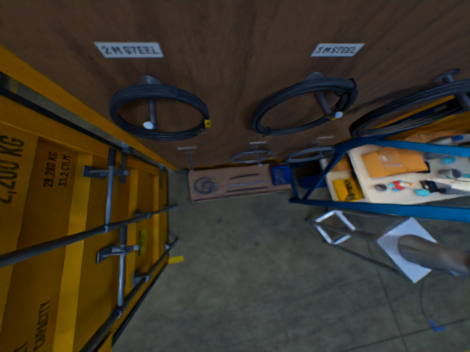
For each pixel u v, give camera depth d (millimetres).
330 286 1723
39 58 243
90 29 212
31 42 219
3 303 355
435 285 1835
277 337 1562
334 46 282
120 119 367
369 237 1115
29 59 243
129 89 289
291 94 332
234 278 1652
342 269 1778
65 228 548
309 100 456
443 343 1694
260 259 1721
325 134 801
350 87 330
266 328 1571
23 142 417
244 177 1603
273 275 1695
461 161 1163
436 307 1777
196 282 1609
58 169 540
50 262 490
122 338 1445
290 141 856
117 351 1419
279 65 312
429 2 226
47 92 410
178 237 1695
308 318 1628
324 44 275
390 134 836
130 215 957
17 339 398
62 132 527
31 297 434
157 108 410
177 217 1743
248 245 1744
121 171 684
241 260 1700
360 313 1687
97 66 268
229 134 652
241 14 214
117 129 653
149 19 208
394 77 392
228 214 1804
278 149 1008
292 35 252
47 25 202
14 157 396
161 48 249
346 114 583
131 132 411
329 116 324
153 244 1278
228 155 1017
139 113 424
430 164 1130
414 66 360
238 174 1605
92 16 198
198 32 231
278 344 1549
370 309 1706
